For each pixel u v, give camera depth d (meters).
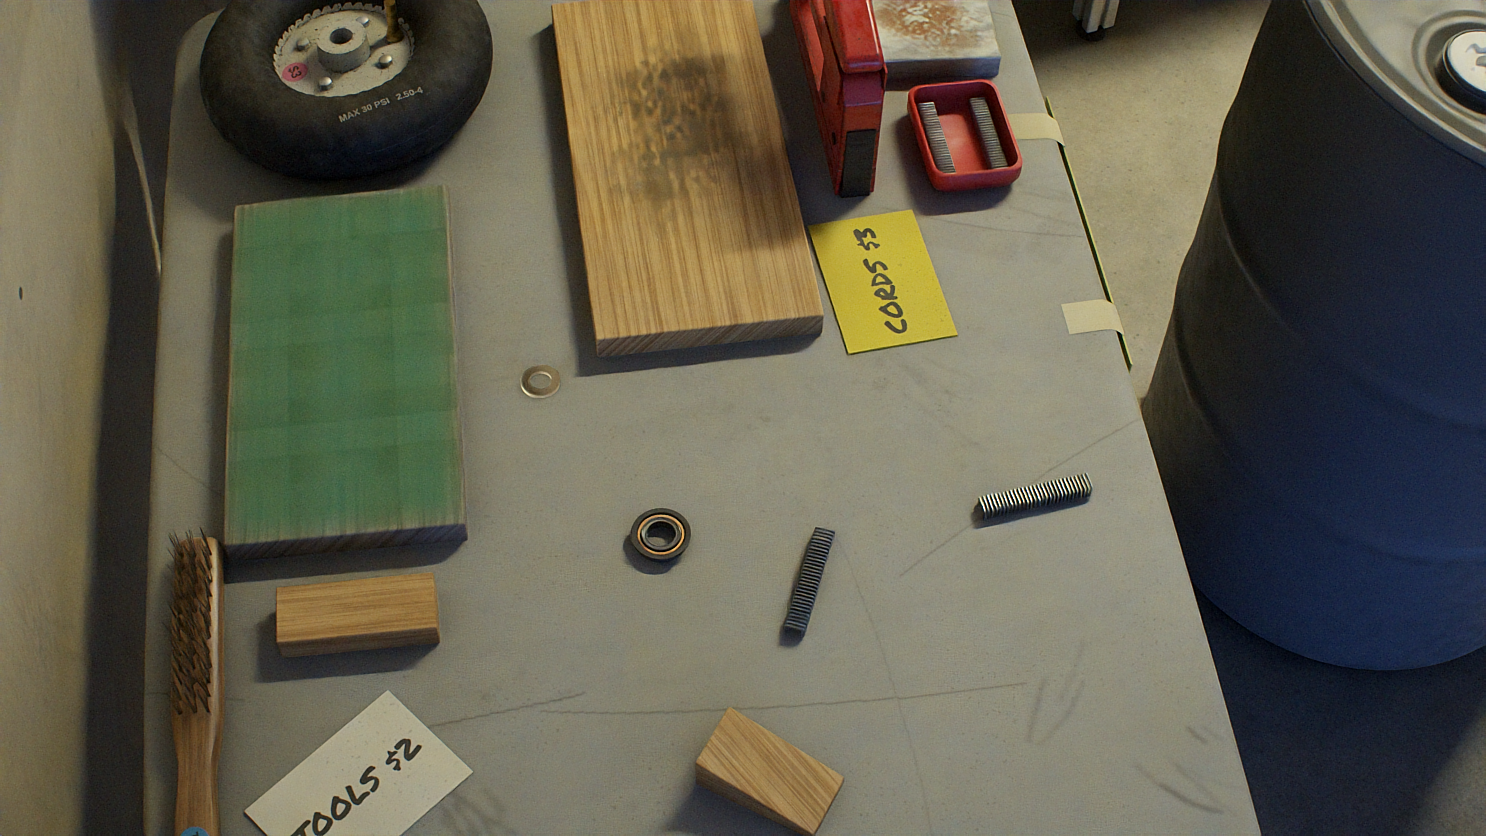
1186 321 1.803
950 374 1.201
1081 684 1.082
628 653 1.087
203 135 1.303
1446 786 1.850
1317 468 1.676
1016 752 1.057
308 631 1.068
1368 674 1.922
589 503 1.142
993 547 1.131
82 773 1.105
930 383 1.197
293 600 1.078
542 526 1.133
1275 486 1.730
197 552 1.099
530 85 1.333
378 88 1.256
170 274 1.233
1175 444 1.874
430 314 1.194
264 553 1.109
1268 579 1.831
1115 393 1.196
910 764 1.052
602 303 1.202
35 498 1.073
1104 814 1.037
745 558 1.124
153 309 1.468
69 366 1.184
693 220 1.242
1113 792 1.044
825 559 1.115
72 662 1.115
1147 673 1.086
